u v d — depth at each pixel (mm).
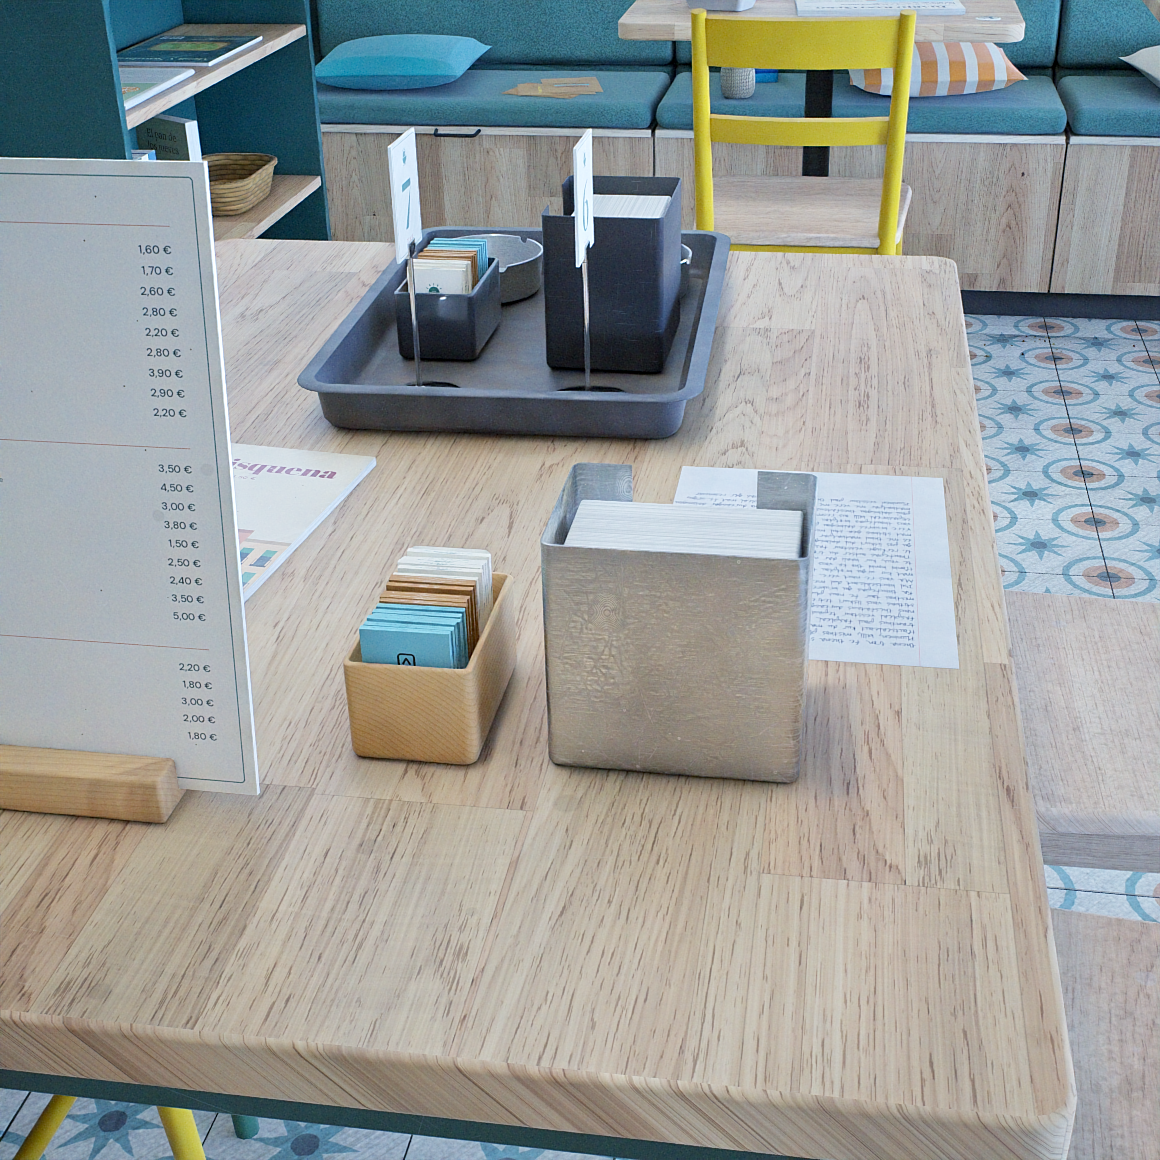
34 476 727
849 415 1191
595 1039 631
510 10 3833
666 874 720
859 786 777
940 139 3438
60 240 684
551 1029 636
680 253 1337
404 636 775
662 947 677
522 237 1507
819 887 710
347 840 748
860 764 793
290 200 3141
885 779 781
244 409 1228
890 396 1223
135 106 2493
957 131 3427
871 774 785
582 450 1145
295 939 687
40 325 700
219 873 728
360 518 1054
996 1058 617
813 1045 625
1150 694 1378
